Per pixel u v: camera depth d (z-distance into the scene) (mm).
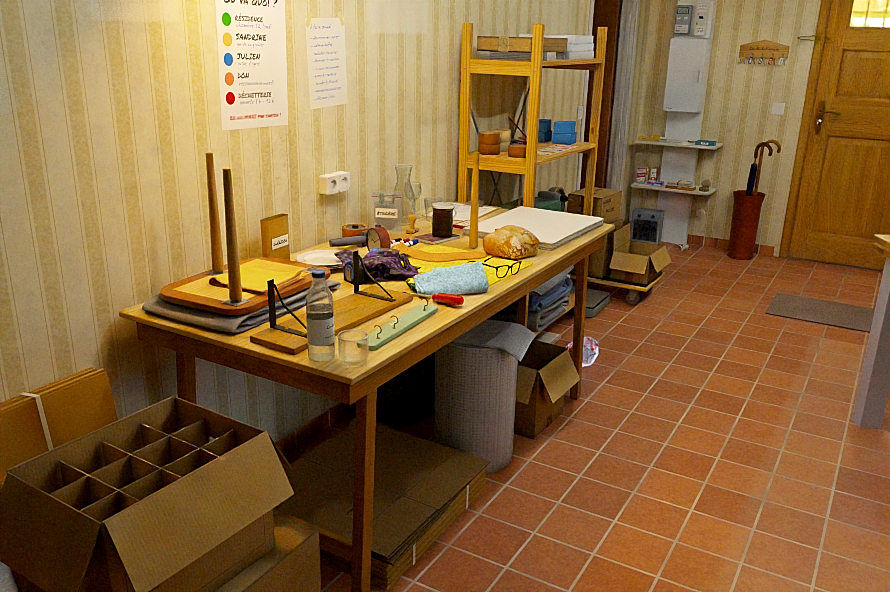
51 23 1842
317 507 2401
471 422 2728
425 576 2277
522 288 2575
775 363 3823
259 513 1582
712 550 2421
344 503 2422
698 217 5907
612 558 2373
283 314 2120
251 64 2411
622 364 3772
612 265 4559
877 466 2919
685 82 5520
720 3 5429
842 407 3381
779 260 5597
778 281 5113
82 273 2036
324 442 2770
